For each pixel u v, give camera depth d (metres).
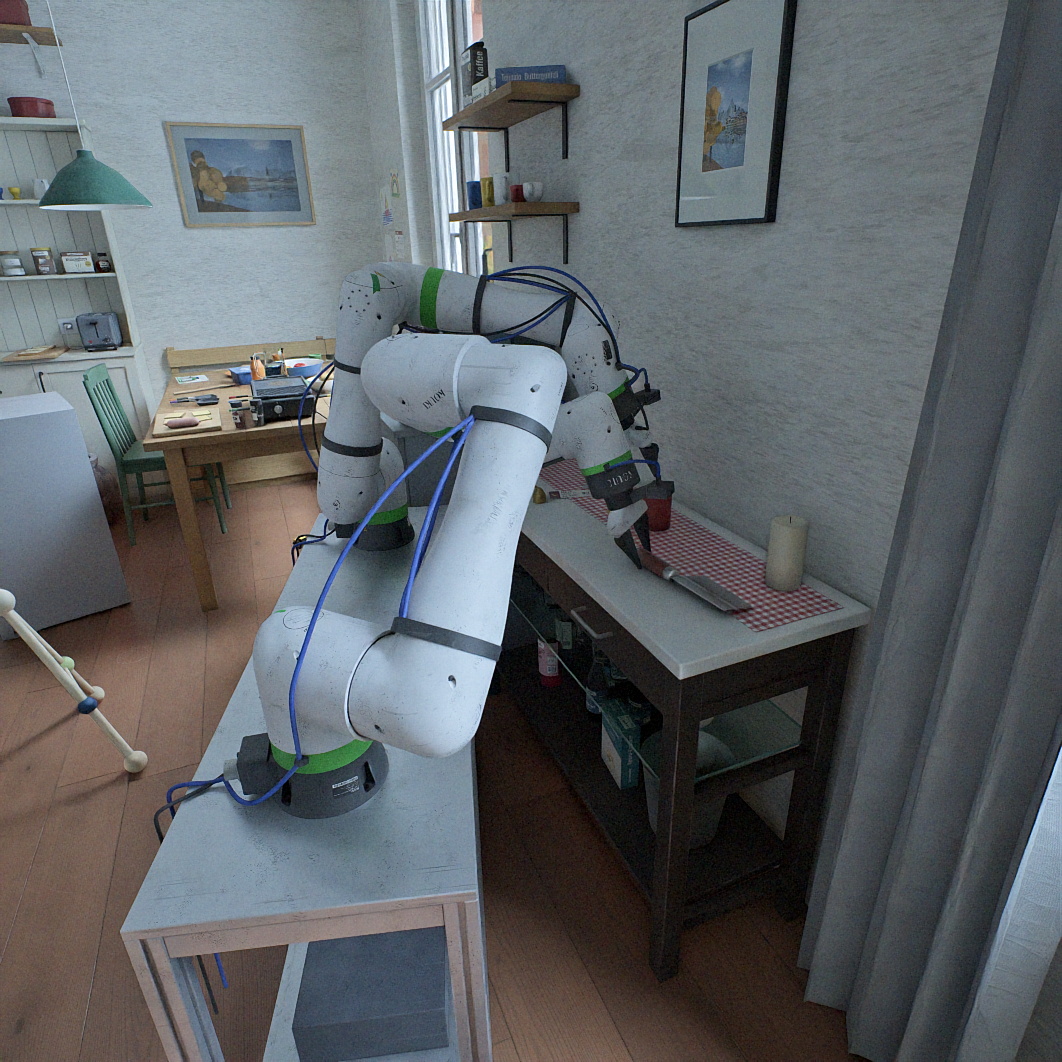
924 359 1.031
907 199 1.012
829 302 1.177
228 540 3.510
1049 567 0.750
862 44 1.036
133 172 3.788
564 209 1.908
